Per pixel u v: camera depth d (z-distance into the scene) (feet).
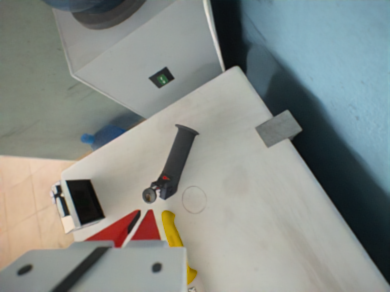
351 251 0.905
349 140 1.054
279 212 1.027
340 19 0.719
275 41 1.243
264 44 1.413
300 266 0.950
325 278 0.912
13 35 1.863
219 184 1.151
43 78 2.415
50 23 1.914
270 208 1.043
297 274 0.947
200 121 1.275
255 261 1.011
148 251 0.345
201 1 1.097
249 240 1.040
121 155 1.402
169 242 1.105
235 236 1.065
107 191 1.372
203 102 1.298
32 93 2.537
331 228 0.946
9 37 1.863
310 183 1.013
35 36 1.956
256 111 1.179
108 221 1.319
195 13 1.151
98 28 1.155
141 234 0.449
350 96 0.876
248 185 1.101
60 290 0.244
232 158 1.161
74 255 0.335
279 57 1.304
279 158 1.083
